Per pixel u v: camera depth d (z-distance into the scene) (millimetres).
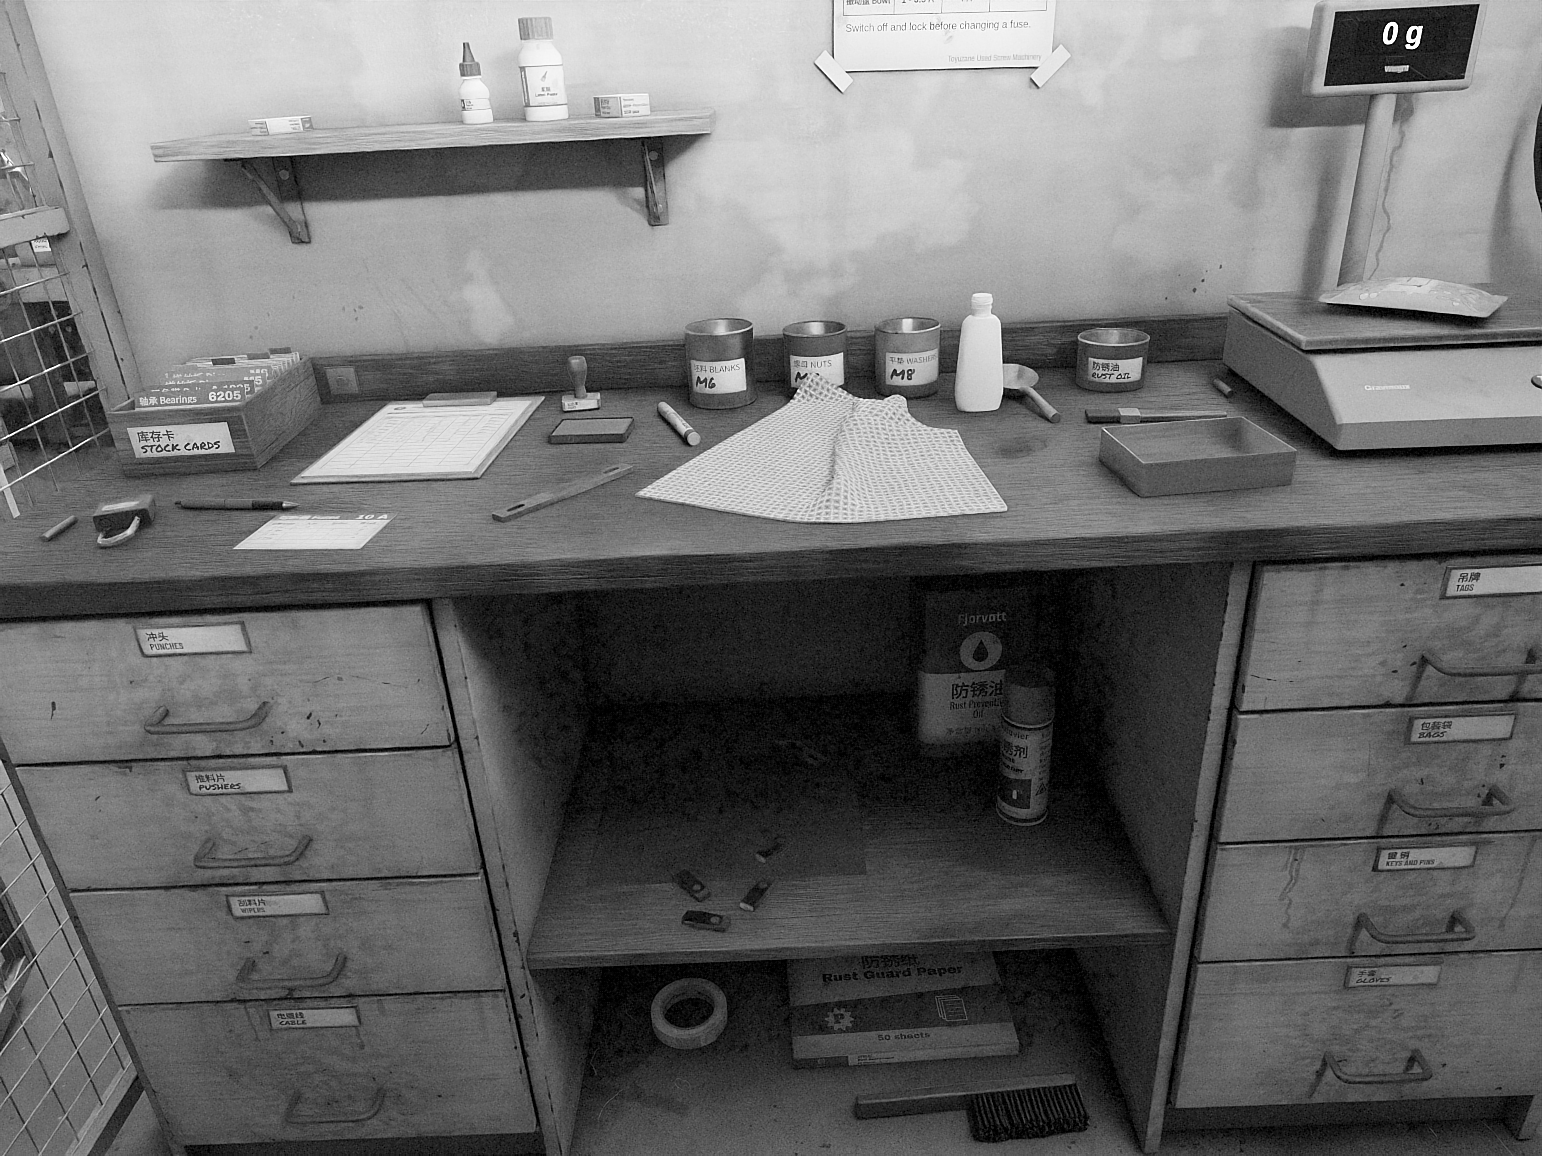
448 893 1132
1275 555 961
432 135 1186
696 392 1346
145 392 1260
